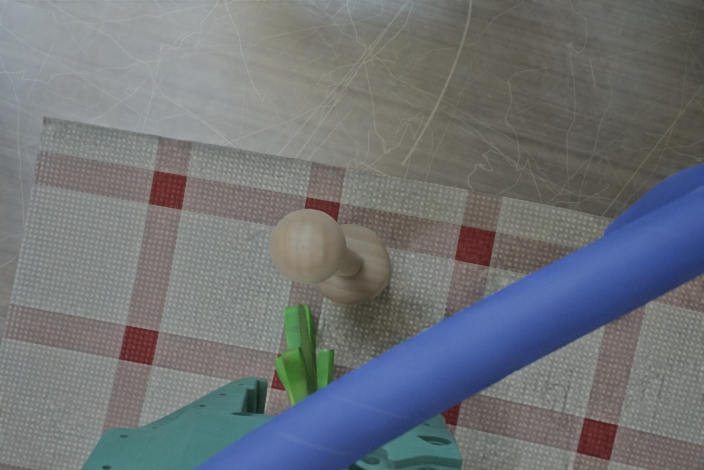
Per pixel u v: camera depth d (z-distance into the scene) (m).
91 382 0.249
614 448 0.240
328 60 0.252
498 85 0.248
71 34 0.257
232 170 0.250
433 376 0.052
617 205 0.244
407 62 0.250
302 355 0.226
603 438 0.240
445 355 0.053
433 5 0.251
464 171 0.248
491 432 0.242
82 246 0.252
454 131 0.248
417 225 0.246
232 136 0.252
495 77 0.248
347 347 0.246
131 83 0.255
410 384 0.052
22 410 0.250
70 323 0.251
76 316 0.251
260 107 0.252
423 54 0.250
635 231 0.054
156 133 0.254
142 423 0.248
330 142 0.250
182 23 0.255
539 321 0.053
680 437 0.239
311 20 0.253
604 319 0.054
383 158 0.249
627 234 0.054
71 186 0.253
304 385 0.225
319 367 0.226
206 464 0.054
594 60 0.247
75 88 0.256
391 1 0.251
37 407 0.250
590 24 0.248
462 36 0.250
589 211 0.245
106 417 0.248
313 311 0.247
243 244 0.249
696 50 0.245
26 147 0.256
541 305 0.053
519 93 0.248
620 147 0.245
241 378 0.227
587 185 0.245
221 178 0.250
